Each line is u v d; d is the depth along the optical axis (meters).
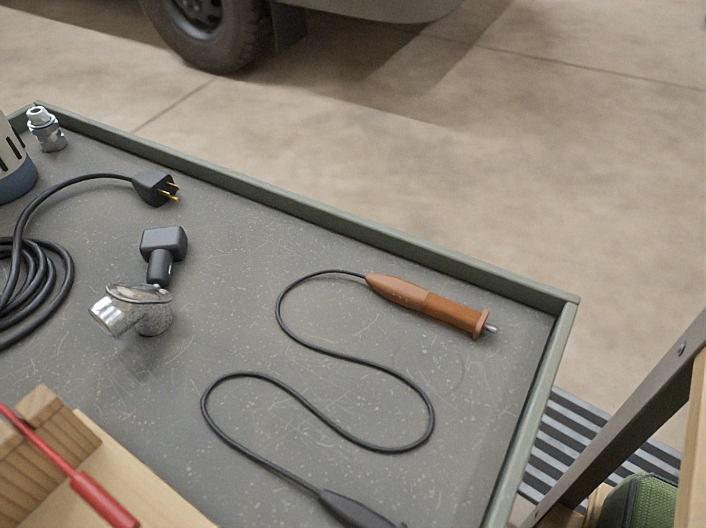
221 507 0.308
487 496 0.307
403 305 0.406
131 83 2.498
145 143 0.549
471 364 0.371
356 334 0.393
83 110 2.329
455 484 0.313
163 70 2.585
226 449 0.333
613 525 0.489
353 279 0.432
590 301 1.474
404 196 1.831
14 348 0.393
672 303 1.460
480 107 2.240
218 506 0.308
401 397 0.354
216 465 0.325
